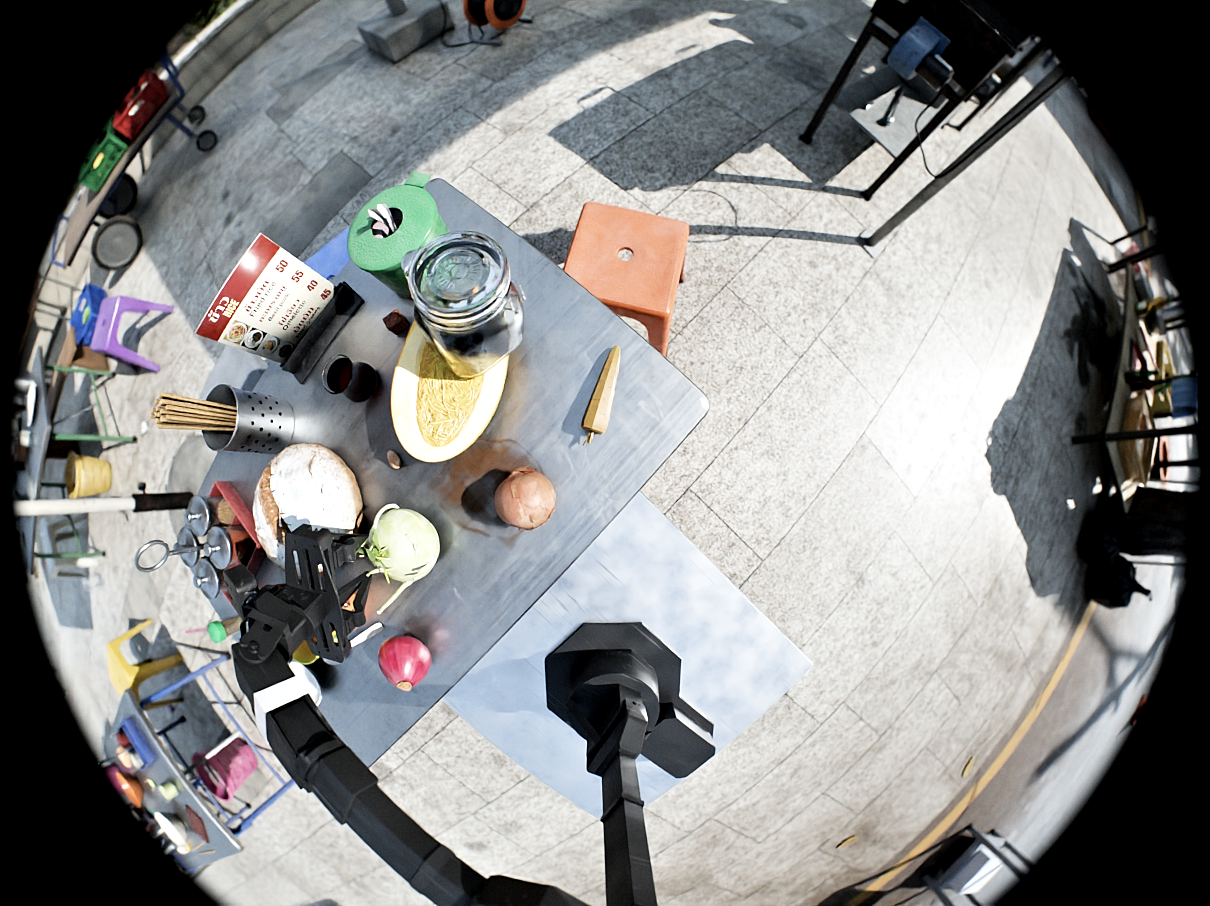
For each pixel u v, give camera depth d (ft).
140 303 2.918
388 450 1.727
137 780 1.485
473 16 3.292
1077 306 3.604
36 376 1.746
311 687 1.625
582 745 1.779
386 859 0.492
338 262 2.525
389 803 0.570
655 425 1.738
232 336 1.231
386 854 0.495
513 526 1.552
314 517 1.465
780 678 1.801
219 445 1.378
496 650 1.806
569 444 1.732
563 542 1.711
